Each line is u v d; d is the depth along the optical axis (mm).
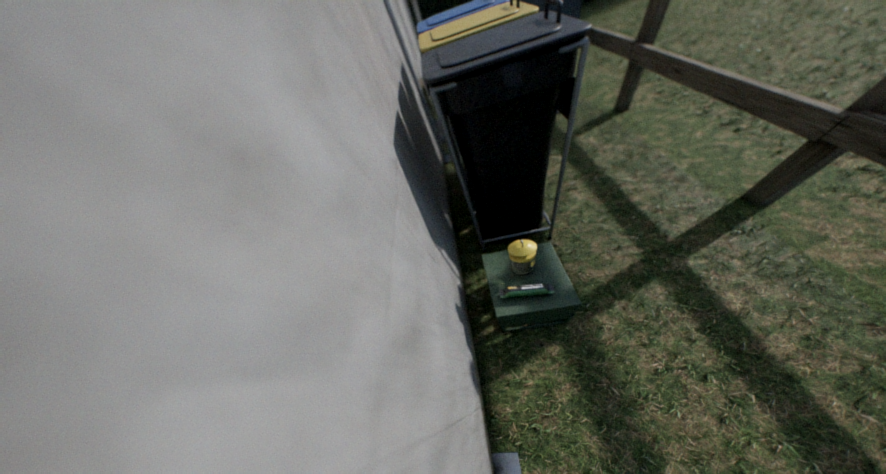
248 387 144
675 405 725
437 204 1036
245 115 197
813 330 752
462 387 615
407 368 349
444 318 628
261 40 241
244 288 158
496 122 651
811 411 653
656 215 1141
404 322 383
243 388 141
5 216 85
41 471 79
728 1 2389
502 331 992
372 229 365
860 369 677
